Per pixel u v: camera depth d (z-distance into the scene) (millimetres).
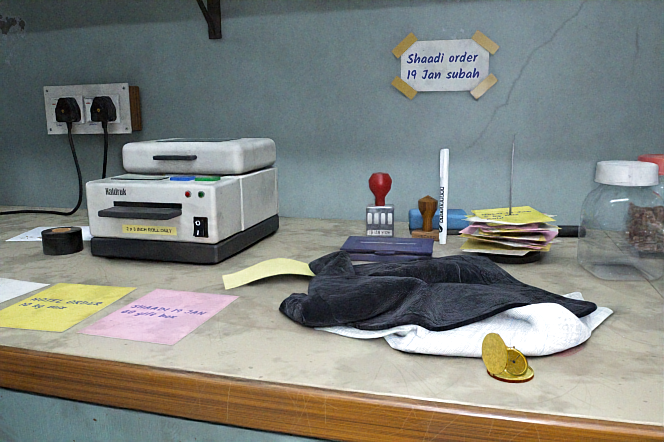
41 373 456
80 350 465
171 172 792
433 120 937
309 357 449
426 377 412
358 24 940
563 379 405
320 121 988
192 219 701
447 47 903
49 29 1101
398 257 717
